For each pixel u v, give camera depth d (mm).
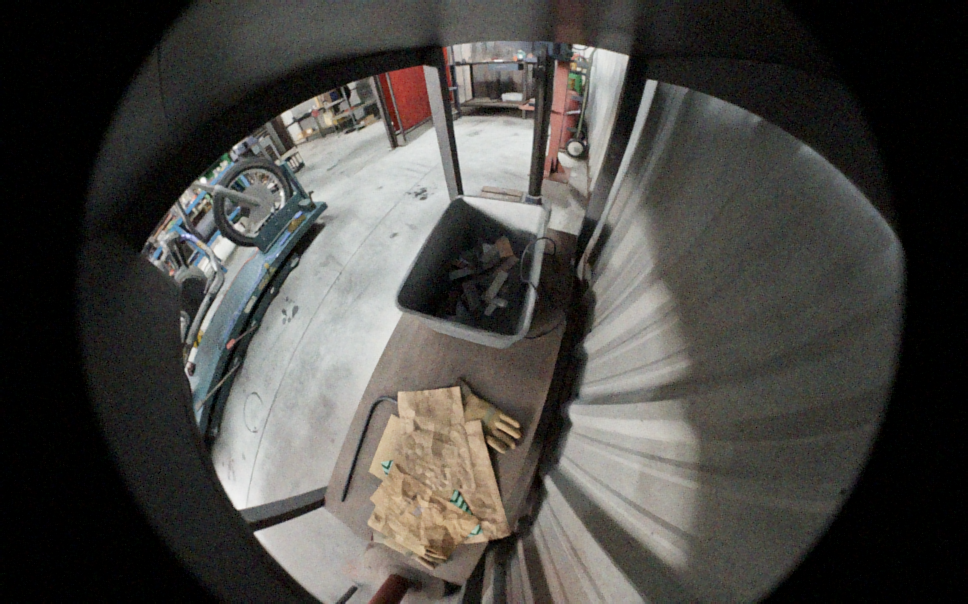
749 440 58
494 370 556
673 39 64
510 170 1492
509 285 691
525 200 1129
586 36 169
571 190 1334
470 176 1463
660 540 69
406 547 261
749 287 112
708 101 134
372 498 344
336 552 277
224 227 614
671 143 249
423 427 468
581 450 379
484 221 706
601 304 647
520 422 478
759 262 100
